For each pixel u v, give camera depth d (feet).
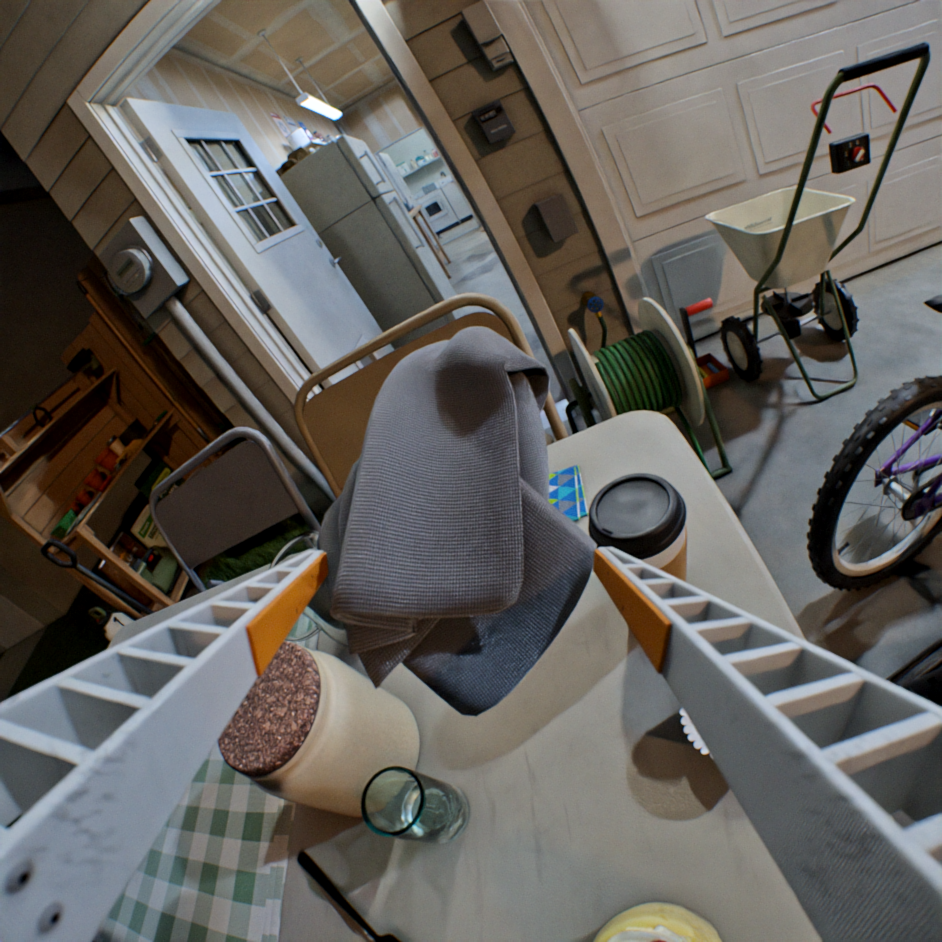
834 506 2.010
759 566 0.944
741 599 0.916
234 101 7.854
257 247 5.094
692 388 3.462
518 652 0.367
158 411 8.734
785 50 3.016
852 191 3.964
